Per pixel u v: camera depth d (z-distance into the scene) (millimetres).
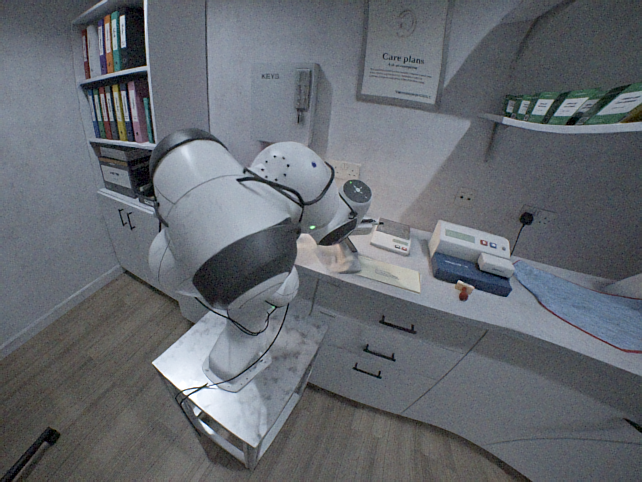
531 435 605
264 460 842
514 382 557
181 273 275
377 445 856
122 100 1123
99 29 993
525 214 710
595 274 671
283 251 203
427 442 826
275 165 257
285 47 973
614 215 597
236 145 1324
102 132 1323
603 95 451
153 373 1221
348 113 972
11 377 1003
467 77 675
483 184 793
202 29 1077
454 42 645
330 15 824
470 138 760
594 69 511
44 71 1048
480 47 605
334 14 815
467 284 639
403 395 839
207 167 225
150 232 1392
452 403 721
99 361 1235
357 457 819
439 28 646
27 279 1240
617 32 486
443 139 820
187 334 746
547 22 488
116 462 765
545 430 574
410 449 812
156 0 799
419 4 640
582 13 491
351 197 516
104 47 1035
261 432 488
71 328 1411
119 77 1172
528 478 742
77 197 1483
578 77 524
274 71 972
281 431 972
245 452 559
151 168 255
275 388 596
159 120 1034
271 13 927
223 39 1088
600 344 452
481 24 574
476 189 817
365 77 869
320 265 794
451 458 767
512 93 608
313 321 801
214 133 1363
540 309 537
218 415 525
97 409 971
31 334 1267
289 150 260
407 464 763
